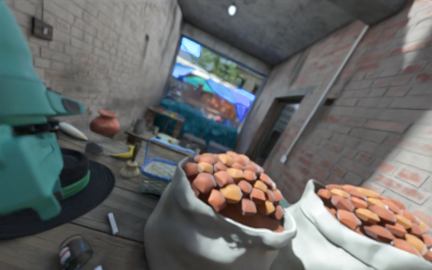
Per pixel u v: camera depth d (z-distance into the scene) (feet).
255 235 0.946
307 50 7.835
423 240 1.102
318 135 4.849
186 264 1.028
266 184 1.167
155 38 8.360
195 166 1.191
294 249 1.333
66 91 4.595
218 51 12.012
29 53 0.620
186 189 0.992
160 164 2.195
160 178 1.730
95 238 1.219
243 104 15.335
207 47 12.177
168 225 1.035
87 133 2.624
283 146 6.511
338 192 1.344
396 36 3.689
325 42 6.547
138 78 8.271
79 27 4.232
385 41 3.920
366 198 1.270
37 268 0.941
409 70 3.152
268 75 12.629
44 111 0.624
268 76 12.665
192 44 14.203
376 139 3.241
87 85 5.246
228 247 0.976
